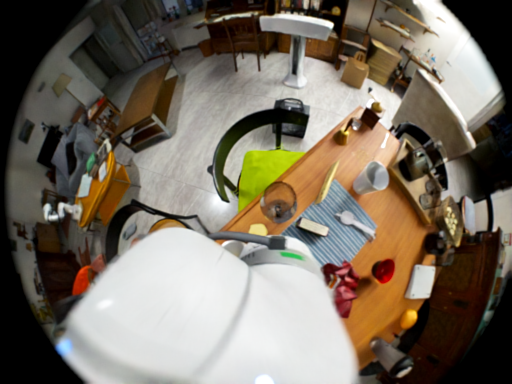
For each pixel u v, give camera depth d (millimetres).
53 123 1008
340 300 377
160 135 1569
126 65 2316
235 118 1522
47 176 1117
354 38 1327
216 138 1472
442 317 419
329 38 1335
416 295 330
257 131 1457
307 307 53
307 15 1221
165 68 1360
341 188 501
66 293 541
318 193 505
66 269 806
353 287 402
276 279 71
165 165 1447
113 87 2431
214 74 1799
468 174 1121
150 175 1436
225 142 596
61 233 1383
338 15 946
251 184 810
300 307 51
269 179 809
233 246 356
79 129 1096
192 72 1891
